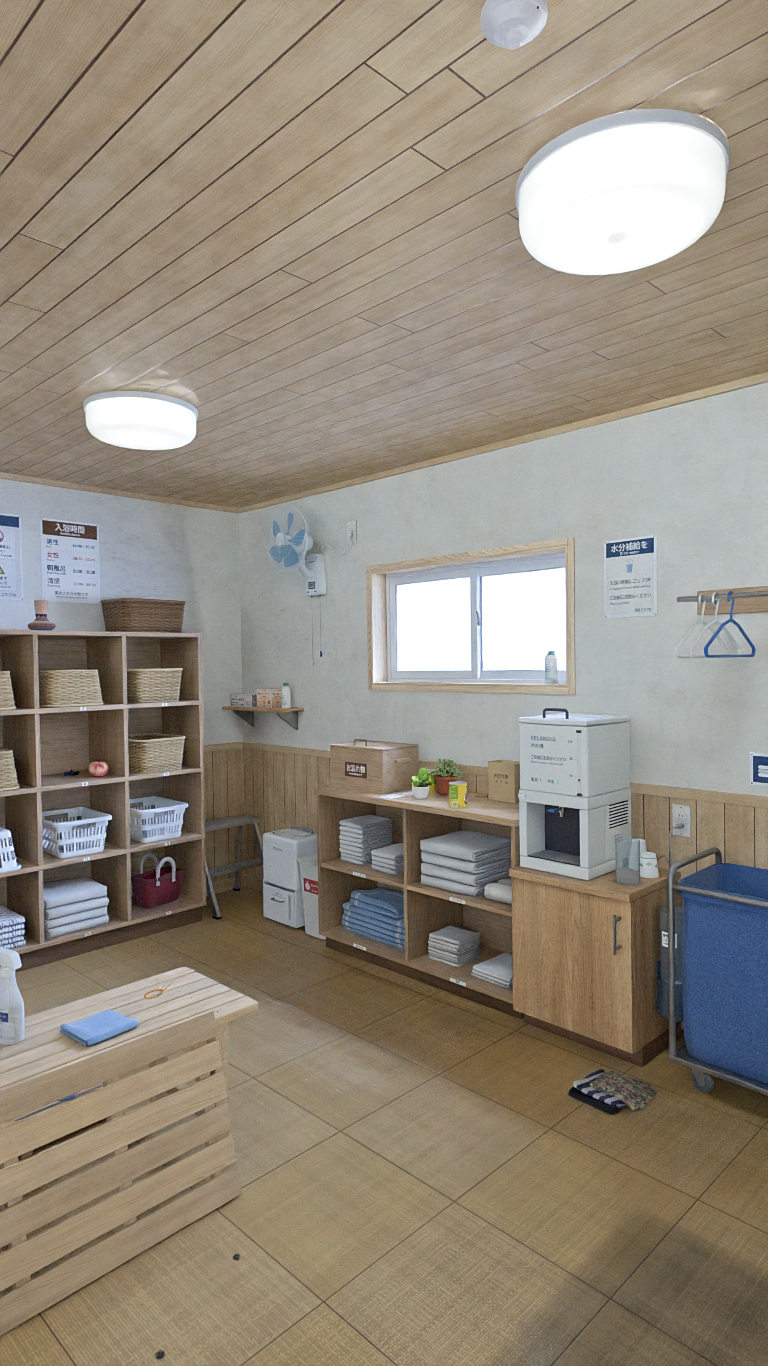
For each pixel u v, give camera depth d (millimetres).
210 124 1466
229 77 1351
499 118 1461
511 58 1319
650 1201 2106
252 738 5007
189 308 2208
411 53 1304
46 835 3985
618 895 2735
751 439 2828
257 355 2545
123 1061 2024
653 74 1361
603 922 2795
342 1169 2249
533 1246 1950
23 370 2657
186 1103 2106
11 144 1519
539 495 3455
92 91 1382
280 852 4322
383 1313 1760
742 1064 2498
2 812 4047
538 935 2989
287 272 2014
